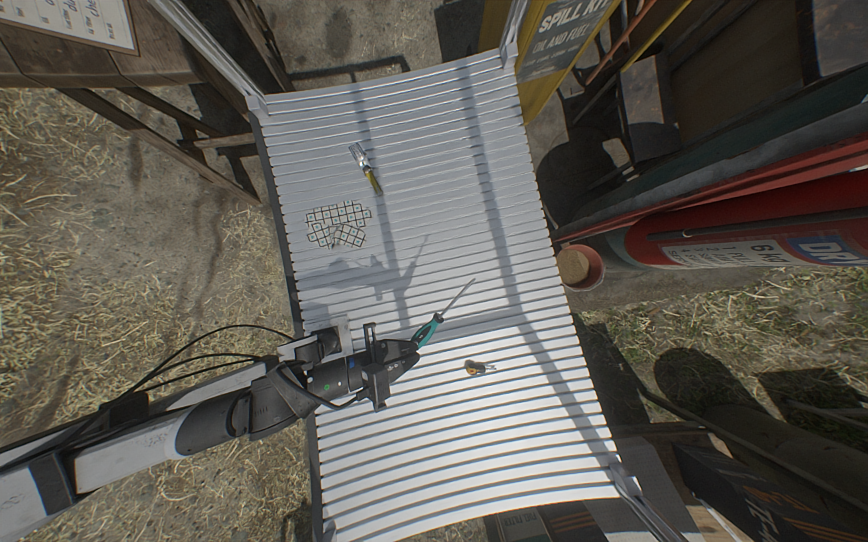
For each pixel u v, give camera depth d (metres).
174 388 1.525
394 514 0.688
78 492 0.294
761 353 1.520
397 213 0.746
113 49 0.792
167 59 0.796
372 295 0.740
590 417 0.702
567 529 0.936
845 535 0.966
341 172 0.756
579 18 1.015
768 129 0.815
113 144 1.624
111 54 0.796
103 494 1.496
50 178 1.609
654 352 1.524
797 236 0.442
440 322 0.425
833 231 0.418
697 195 0.481
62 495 0.291
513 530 0.945
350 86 0.774
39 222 1.593
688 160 0.980
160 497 1.490
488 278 0.742
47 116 1.632
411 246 0.750
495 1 1.155
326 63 1.663
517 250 0.736
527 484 0.691
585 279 1.361
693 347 1.526
